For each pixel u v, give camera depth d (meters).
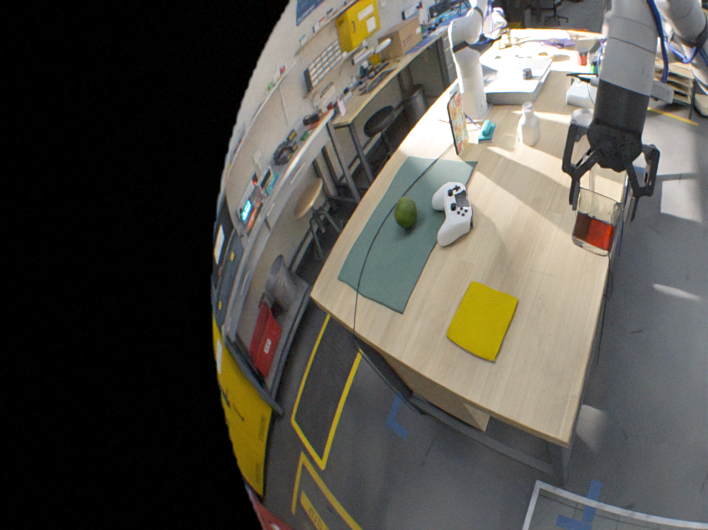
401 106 2.914
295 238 1.827
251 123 0.756
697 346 1.522
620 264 1.802
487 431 1.376
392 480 1.233
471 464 1.298
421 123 1.108
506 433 1.370
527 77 1.185
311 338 1.634
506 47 1.474
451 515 1.174
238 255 0.805
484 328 0.632
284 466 1.123
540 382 0.582
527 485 1.251
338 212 2.277
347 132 2.221
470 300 0.666
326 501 1.100
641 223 1.952
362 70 2.006
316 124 1.368
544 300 0.668
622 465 1.272
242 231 0.995
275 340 1.354
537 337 0.627
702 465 1.223
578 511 1.185
